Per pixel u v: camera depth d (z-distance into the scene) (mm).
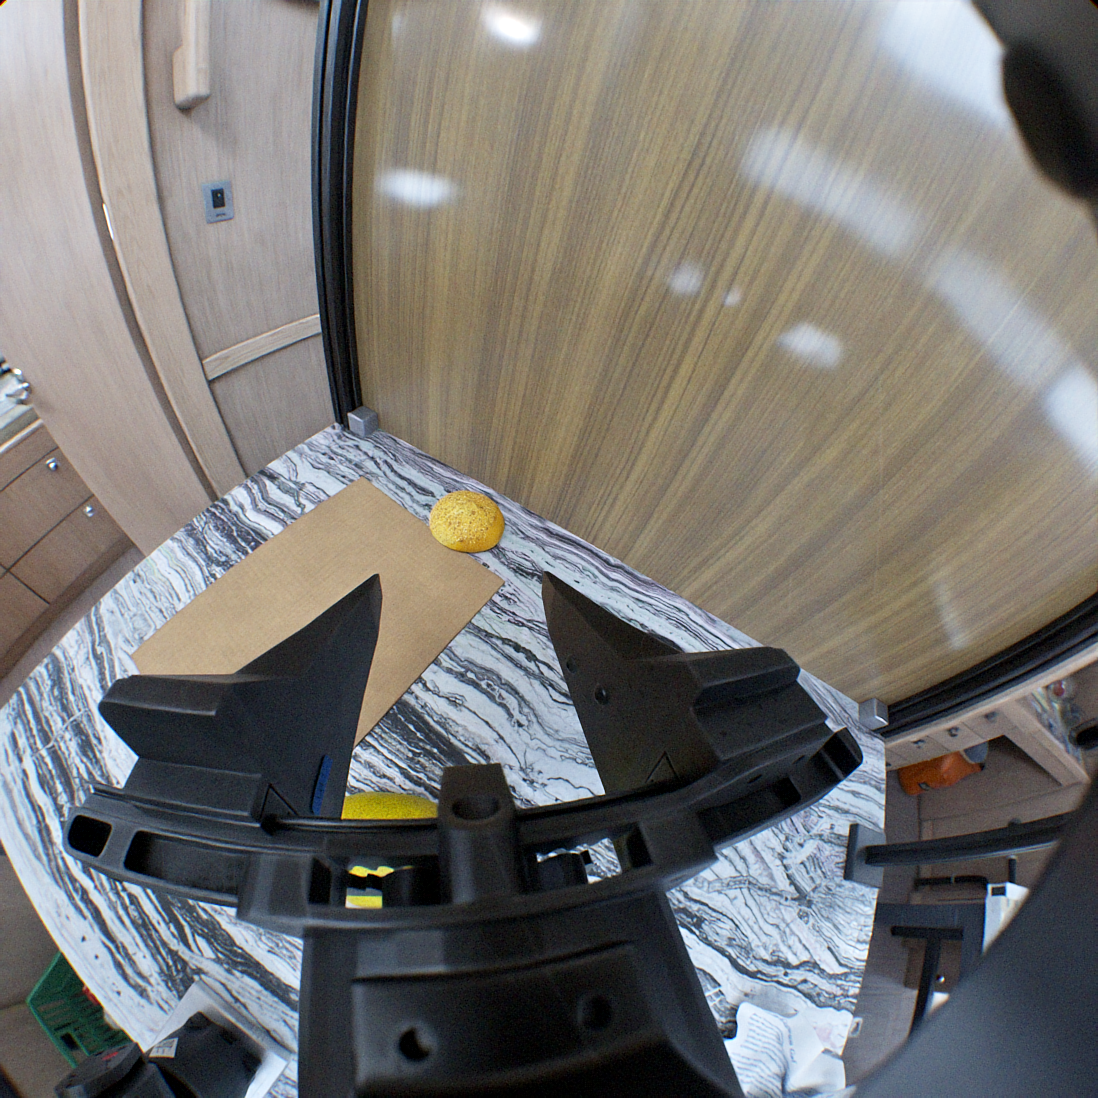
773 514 268
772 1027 125
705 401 239
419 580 314
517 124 151
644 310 215
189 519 550
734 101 100
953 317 115
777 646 358
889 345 149
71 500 670
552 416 310
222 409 426
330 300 286
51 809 97
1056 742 422
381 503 356
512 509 399
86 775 128
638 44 92
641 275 199
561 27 93
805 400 201
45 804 96
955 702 235
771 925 188
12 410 398
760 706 57
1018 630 181
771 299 172
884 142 78
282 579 277
